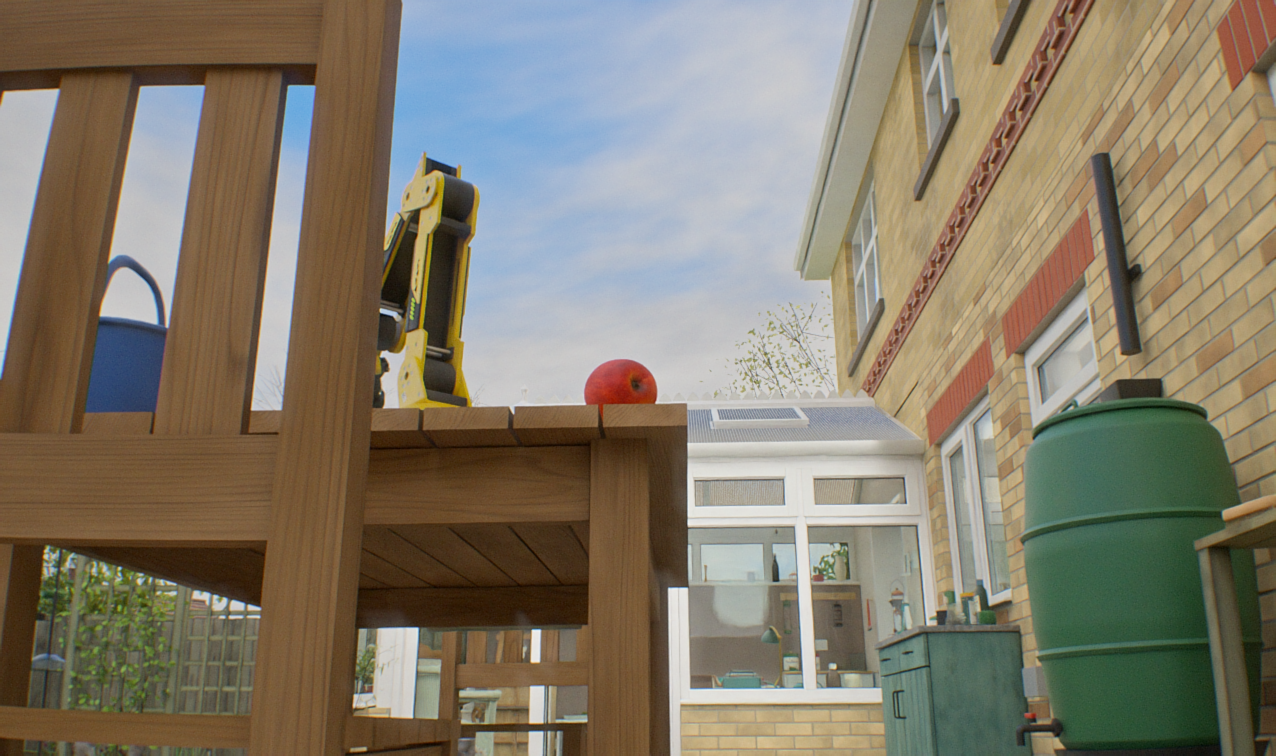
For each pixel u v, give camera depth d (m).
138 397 1.061
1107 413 2.679
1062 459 2.697
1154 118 3.314
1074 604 2.573
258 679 0.485
